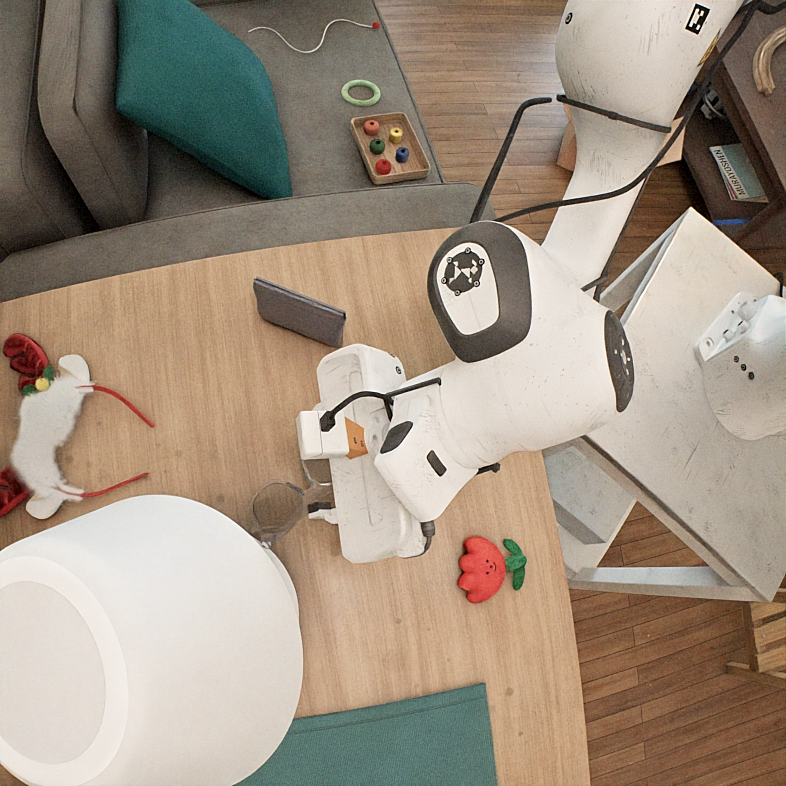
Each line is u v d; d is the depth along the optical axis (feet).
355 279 2.143
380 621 1.911
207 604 0.864
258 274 2.145
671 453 1.972
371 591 1.930
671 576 2.546
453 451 1.358
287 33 3.717
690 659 4.222
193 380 2.065
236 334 2.099
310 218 2.775
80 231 3.074
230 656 0.854
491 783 1.784
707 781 4.002
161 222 2.785
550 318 1.153
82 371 2.022
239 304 2.121
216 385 2.062
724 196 4.566
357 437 1.523
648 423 1.993
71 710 0.733
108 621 0.737
